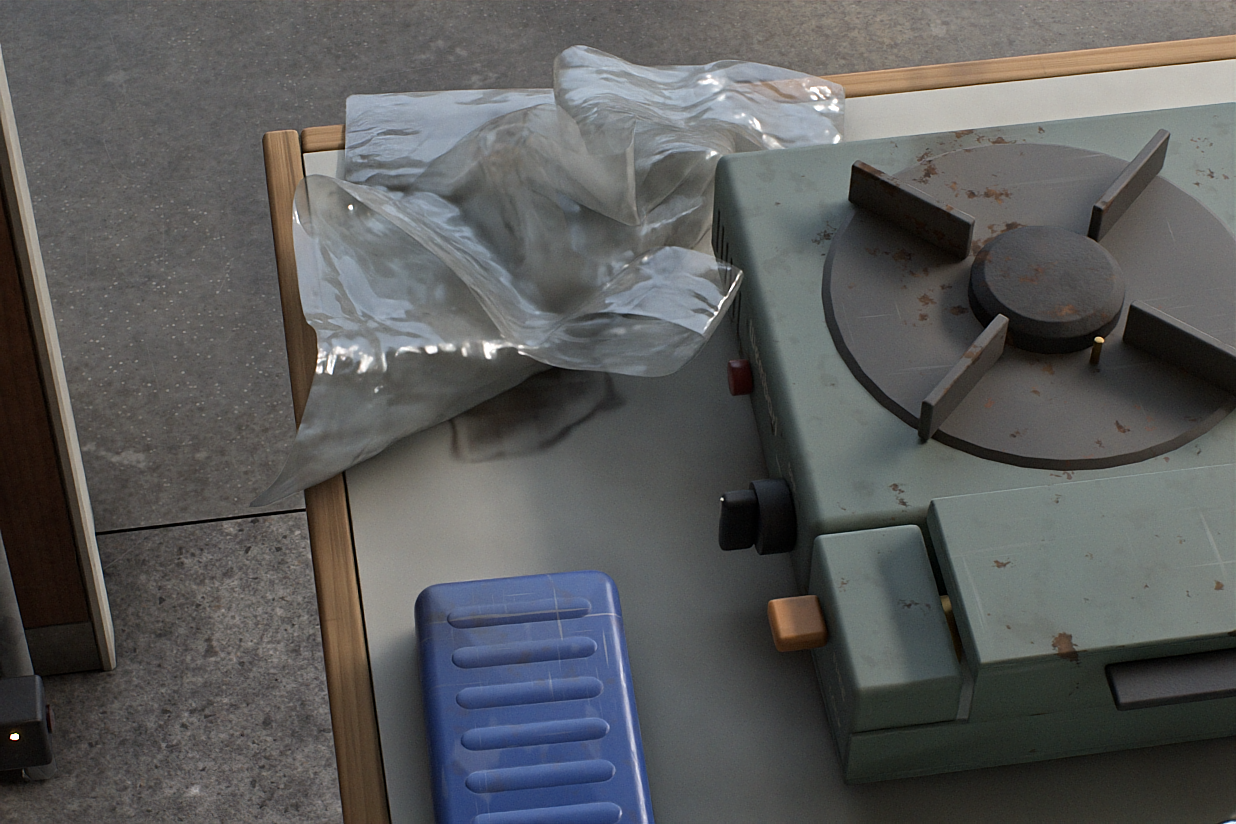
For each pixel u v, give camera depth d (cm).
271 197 151.8
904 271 138.3
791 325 136.2
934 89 158.0
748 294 138.3
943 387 130.5
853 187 140.2
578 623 130.5
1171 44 160.3
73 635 231.8
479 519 138.5
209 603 240.4
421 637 130.2
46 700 215.9
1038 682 123.6
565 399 143.3
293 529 245.5
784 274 138.2
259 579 242.1
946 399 131.0
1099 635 122.9
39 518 220.1
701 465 140.8
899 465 130.9
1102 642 122.7
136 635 238.3
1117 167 142.8
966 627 123.3
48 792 228.5
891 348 135.1
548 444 141.5
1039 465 130.9
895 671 123.7
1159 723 128.0
